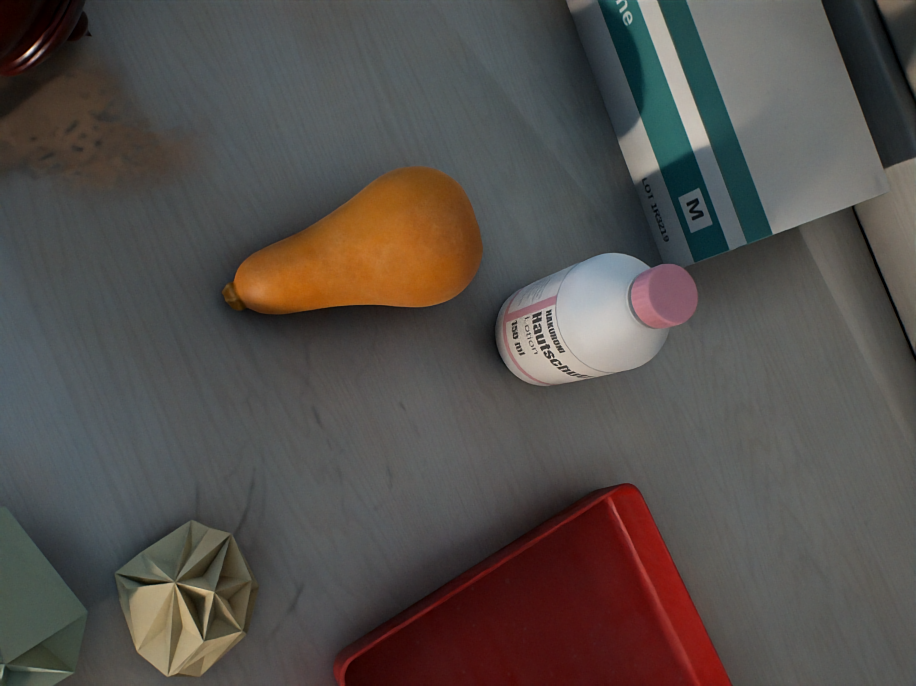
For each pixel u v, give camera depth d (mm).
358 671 421
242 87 443
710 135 462
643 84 491
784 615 521
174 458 405
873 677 540
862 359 574
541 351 432
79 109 411
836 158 494
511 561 458
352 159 460
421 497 447
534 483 472
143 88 424
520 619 456
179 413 409
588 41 520
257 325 428
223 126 436
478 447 463
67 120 408
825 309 568
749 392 535
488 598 451
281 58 453
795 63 493
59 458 387
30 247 395
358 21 473
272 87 449
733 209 462
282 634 412
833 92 501
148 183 419
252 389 423
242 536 411
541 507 472
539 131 506
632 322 388
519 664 452
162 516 400
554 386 485
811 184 484
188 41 436
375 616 430
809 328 561
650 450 503
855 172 498
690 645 478
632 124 509
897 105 537
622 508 477
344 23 469
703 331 529
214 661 378
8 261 391
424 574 442
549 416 481
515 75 505
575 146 514
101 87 417
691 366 522
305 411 431
